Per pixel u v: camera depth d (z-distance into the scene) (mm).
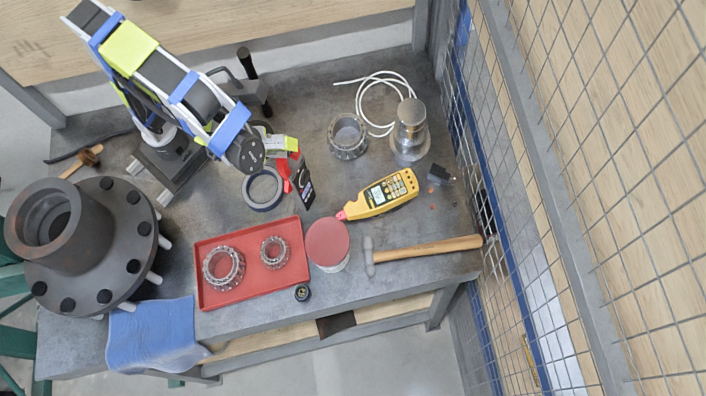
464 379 1692
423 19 1098
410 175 1036
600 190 630
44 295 900
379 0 1027
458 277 1031
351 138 1116
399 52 1197
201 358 1103
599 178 627
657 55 474
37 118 1157
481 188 1853
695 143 443
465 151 1859
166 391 1815
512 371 1623
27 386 1830
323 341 1686
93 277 893
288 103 1152
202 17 958
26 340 1735
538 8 718
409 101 983
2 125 1151
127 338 961
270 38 1104
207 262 976
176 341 960
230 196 1072
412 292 1057
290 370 1833
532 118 682
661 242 520
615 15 531
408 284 997
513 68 712
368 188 1024
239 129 631
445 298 1382
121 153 1113
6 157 1257
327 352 1854
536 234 1029
